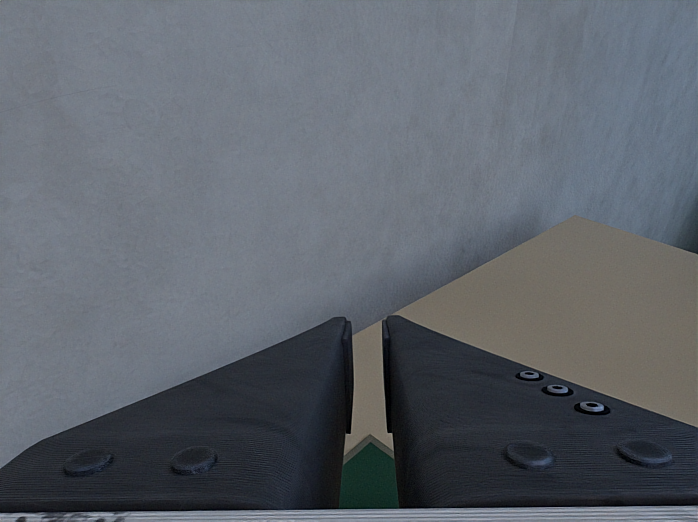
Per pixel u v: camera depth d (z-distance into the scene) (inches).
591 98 24.19
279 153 13.62
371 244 17.53
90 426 2.31
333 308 17.47
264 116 12.89
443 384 2.73
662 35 26.81
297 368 3.16
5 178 9.69
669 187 37.50
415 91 16.15
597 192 28.93
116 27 9.98
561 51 20.91
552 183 24.81
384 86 15.20
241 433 2.16
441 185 18.92
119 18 9.95
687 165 38.41
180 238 12.62
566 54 21.25
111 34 9.96
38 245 10.52
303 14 12.55
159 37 10.56
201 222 12.84
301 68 13.08
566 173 25.42
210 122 12.00
